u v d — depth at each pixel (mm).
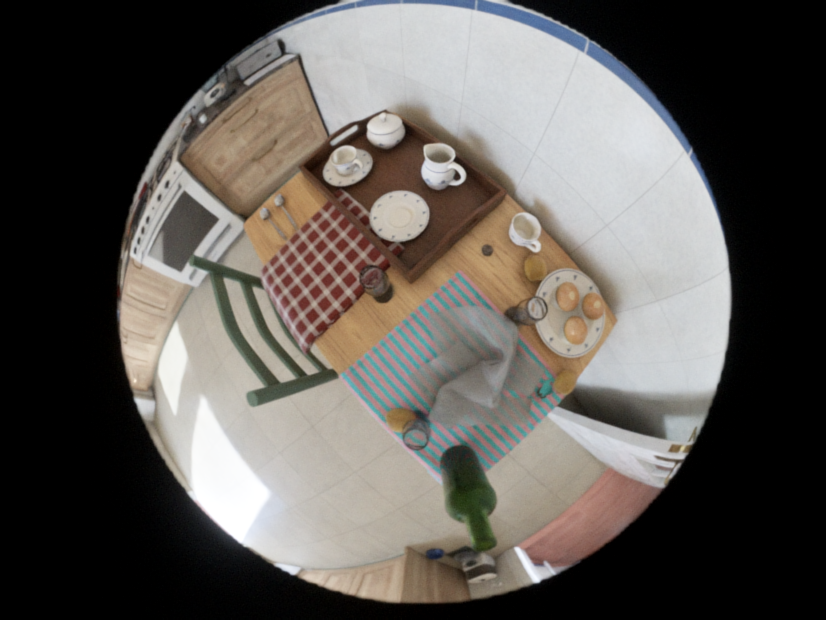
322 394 1198
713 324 190
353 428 1164
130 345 630
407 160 585
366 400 484
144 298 776
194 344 1238
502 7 115
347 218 539
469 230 547
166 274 906
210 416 1139
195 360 1215
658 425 522
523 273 536
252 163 1049
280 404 1182
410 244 539
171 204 676
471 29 232
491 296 526
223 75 483
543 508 1028
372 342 510
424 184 569
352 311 522
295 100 912
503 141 469
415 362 501
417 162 584
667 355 396
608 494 992
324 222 557
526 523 1006
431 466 455
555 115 310
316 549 932
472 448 464
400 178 573
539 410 475
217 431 1120
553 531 960
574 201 435
